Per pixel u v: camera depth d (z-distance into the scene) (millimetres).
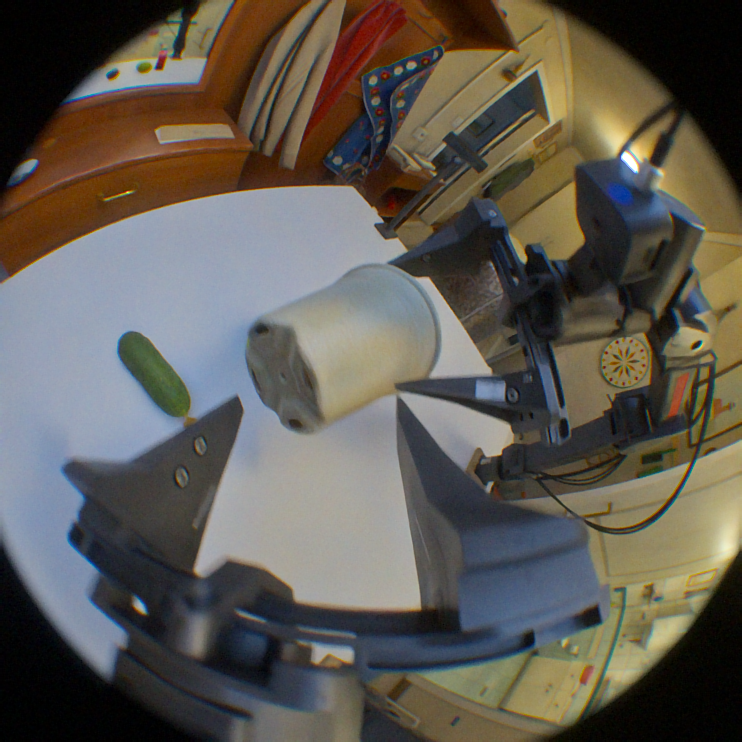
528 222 2843
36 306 168
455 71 737
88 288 239
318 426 119
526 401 111
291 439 375
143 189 397
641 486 545
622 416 269
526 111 2489
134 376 251
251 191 494
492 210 145
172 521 68
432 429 545
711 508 302
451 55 612
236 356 369
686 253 63
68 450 174
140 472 58
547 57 576
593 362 1122
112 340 256
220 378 344
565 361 1237
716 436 577
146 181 384
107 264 267
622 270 72
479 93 957
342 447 417
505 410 156
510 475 467
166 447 74
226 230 425
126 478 52
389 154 1190
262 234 472
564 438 119
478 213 139
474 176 2367
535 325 156
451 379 133
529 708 745
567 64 593
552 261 124
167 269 336
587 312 118
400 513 429
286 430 376
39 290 172
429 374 169
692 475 380
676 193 671
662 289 89
